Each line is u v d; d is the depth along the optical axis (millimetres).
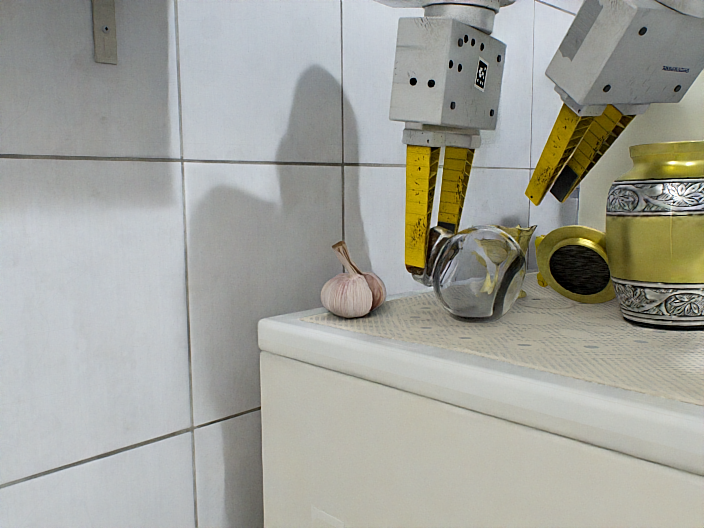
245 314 646
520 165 981
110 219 541
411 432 461
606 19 461
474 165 898
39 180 499
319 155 697
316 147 693
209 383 622
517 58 952
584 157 588
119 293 552
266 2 634
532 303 638
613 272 541
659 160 510
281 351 557
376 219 768
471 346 472
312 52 679
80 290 528
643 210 502
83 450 541
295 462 560
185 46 577
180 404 602
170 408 595
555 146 557
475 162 899
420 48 487
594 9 468
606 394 363
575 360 430
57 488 528
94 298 537
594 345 472
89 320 536
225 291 627
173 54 569
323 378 524
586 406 363
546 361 431
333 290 557
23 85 486
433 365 440
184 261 594
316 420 535
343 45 709
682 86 539
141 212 560
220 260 620
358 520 509
